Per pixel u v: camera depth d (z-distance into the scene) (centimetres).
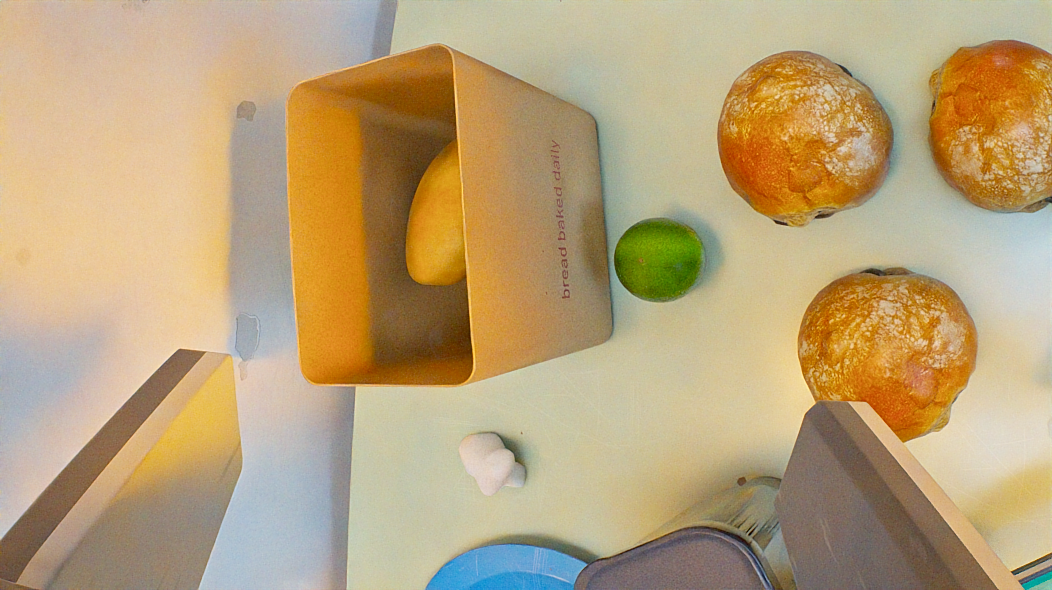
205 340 52.7
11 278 39.1
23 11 36.5
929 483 8.3
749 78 43.1
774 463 47.4
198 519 9.1
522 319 41.4
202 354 10.0
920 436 40.4
